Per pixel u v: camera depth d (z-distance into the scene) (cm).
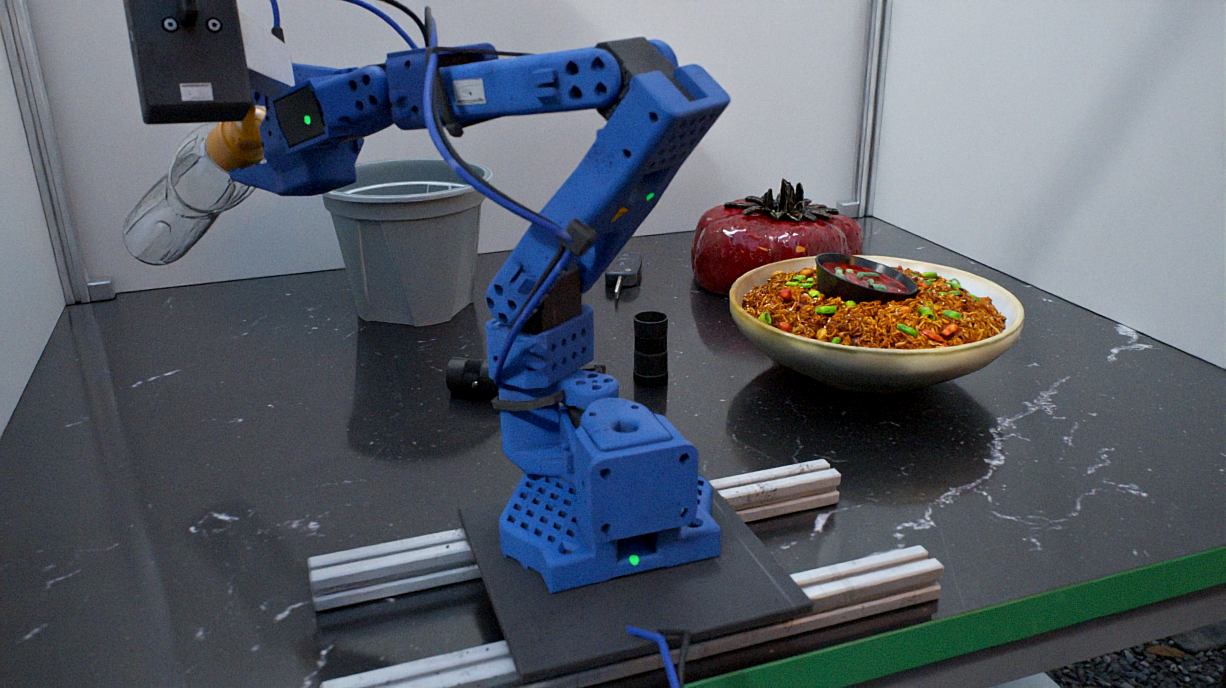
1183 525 54.7
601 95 40.7
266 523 55.9
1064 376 73.3
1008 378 73.1
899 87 107.4
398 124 47.5
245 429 66.7
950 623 47.9
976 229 98.6
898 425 66.3
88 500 58.4
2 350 69.0
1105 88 81.1
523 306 44.5
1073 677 156.0
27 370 74.5
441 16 93.7
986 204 96.7
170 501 58.2
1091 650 54.0
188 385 73.5
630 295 90.9
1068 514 55.9
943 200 102.9
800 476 56.1
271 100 50.8
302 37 90.4
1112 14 79.5
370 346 80.2
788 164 111.7
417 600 49.3
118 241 91.4
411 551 49.6
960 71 97.7
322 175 53.5
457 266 83.6
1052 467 60.8
